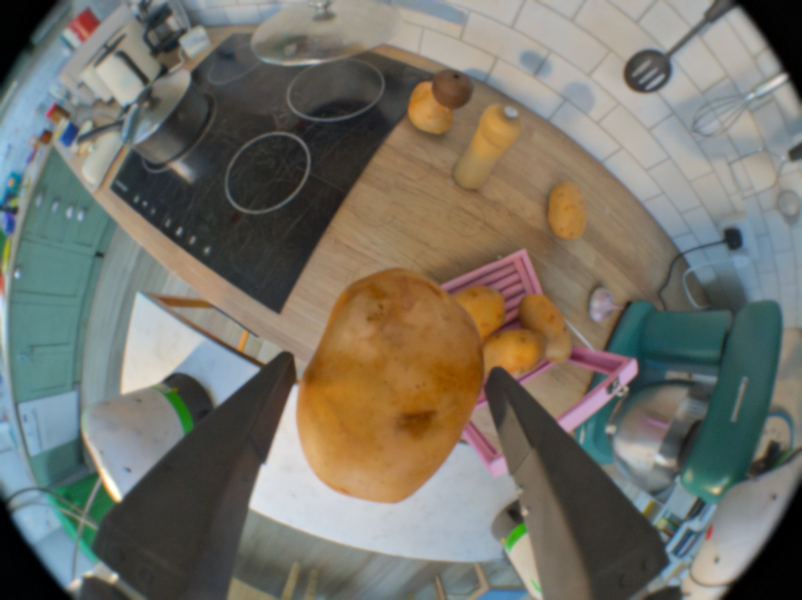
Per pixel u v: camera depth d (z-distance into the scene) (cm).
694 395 24.3
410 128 40.1
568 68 28.3
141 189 35.2
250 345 122.3
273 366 8.6
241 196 36.7
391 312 9.6
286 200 37.2
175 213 35.6
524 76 35.5
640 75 16.9
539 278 39.8
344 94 39.2
